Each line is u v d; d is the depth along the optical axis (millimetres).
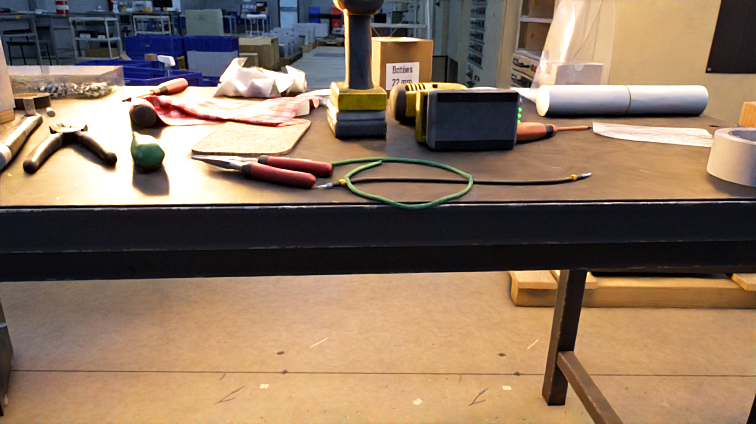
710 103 1803
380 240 522
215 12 15287
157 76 5531
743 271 2026
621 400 1532
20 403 1478
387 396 1531
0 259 561
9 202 494
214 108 888
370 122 757
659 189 565
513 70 2659
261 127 801
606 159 677
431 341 1788
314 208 505
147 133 769
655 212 536
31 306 1950
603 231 539
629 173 620
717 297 2006
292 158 656
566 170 627
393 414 1463
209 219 501
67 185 543
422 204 510
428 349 1746
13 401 1485
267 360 1677
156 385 1557
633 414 1479
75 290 2064
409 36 9944
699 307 2020
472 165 640
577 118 936
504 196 535
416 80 1126
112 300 2000
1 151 582
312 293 2075
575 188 564
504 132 705
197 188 542
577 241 540
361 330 1842
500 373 1637
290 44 10367
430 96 684
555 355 1449
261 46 7840
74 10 12351
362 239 520
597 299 2003
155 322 1866
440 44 5463
